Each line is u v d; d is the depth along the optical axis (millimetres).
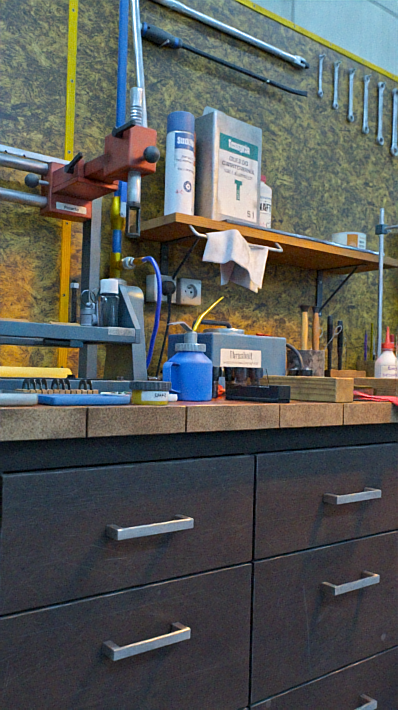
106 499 885
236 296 1811
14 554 804
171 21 1673
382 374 1667
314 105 2012
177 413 918
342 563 1193
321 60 2022
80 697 860
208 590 996
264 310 1878
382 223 1811
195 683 980
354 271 1913
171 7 1655
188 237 1558
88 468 874
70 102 1492
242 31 1826
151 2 1635
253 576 1057
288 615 1105
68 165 1256
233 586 1028
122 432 861
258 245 1535
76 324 1121
